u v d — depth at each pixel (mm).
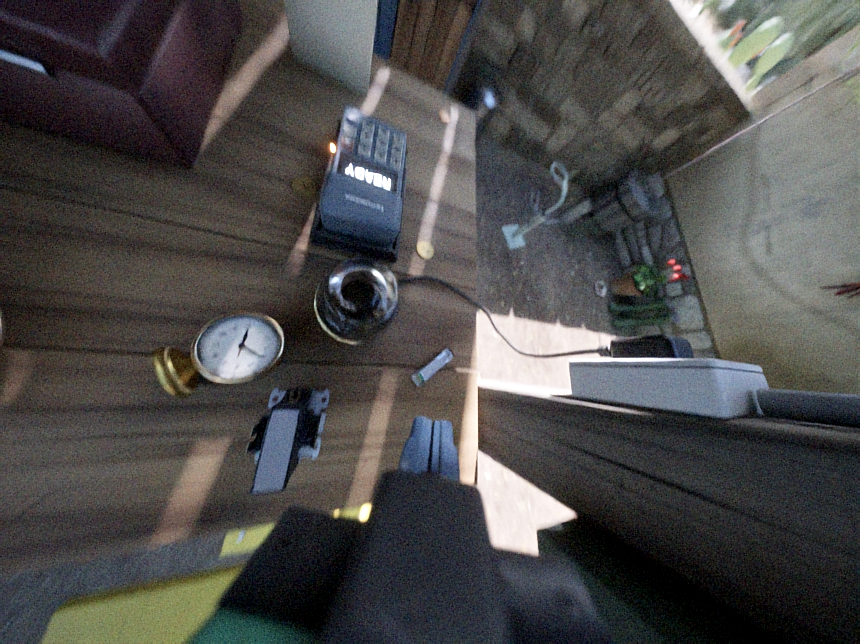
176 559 719
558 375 1630
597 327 1971
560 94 1625
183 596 223
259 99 252
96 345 160
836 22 9065
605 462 151
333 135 281
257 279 211
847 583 79
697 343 1781
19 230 158
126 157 192
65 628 193
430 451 103
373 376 234
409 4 1013
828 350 1298
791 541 89
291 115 264
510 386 263
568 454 175
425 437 104
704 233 1836
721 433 108
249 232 217
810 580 84
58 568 629
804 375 1354
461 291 297
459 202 346
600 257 2273
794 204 1472
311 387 209
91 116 163
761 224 1581
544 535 145
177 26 175
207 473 168
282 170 244
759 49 2516
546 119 1795
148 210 190
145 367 168
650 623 96
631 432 141
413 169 323
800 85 1513
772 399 117
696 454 115
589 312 1974
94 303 165
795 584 87
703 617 99
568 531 149
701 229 1855
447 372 270
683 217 1970
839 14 9007
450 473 83
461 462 252
